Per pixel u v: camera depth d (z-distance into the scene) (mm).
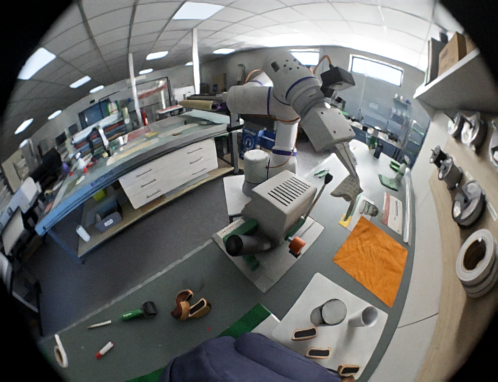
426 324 140
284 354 173
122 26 566
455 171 257
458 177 247
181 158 1632
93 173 989
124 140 1636
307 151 3264
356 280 452
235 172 2441
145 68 3610
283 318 376
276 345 202
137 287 402
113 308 307
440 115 506
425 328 132
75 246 1162
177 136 1471
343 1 512
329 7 739
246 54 4108
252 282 488
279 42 2814
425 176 718
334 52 2352
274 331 345
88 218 1422
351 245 571
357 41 1500
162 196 1840
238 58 4438
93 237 1217
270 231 577
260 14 1259
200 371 75
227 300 423
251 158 916
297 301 417
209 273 491
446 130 417
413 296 305
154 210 1720
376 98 2324
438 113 545
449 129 317
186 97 2314
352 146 1438
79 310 575
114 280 1043
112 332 232
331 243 586
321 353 253
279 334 337
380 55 1619
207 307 369
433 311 149
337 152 287
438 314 113
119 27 547
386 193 845
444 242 260
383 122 2488
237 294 441
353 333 302
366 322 288
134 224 1650
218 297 428
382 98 2212
